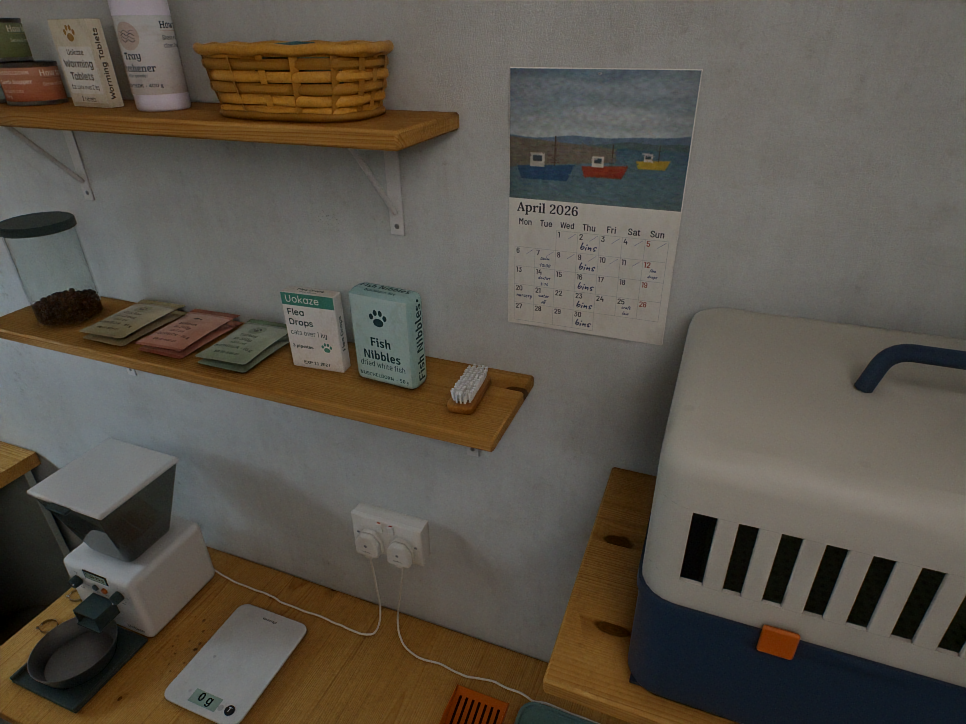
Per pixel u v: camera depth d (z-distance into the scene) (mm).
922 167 594
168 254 1035
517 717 1062
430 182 794
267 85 657
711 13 599
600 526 787
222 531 1385
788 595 472
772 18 583
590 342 816
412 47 722
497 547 1071
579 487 939
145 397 1253
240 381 866
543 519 999
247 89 670
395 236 852
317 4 740
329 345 866
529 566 1063
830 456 448
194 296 1059
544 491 970
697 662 542
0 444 1560
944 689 456
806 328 635
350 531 1207
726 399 517
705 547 730
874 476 428
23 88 833
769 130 627
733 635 512
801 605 472
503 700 1098
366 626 1236
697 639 529
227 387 873
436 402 812
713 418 493
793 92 604
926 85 564
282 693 1114
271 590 1318
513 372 880
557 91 681
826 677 496
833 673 491
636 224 717
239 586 1328
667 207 695
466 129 744
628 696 588
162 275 1064
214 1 788
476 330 875
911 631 599
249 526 1334
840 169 620
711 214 685
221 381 872
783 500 435
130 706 1096
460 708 1063
